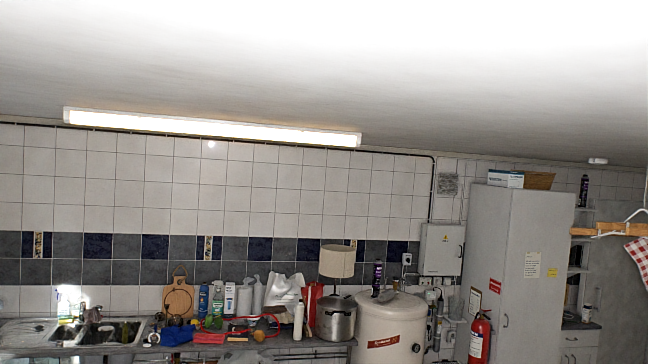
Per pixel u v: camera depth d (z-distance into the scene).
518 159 4.126
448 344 4.139
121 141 3.300
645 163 3.324
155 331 3.062
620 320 4.432
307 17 0.387
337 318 3.194
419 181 3.925
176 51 0.570
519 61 0.487
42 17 0.453
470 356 3.624
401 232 3.924
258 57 0.569
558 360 4.002
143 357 3.471
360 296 3.521
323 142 2.044
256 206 3.588
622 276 4.389
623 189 4.489
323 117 1.401
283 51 0.524
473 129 1.429
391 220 3.891
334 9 0.360
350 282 3.845
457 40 0.423
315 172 3.685
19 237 3.188
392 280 3.942
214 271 3.550
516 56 0.467
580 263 4.434
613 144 1.626
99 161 3.275
